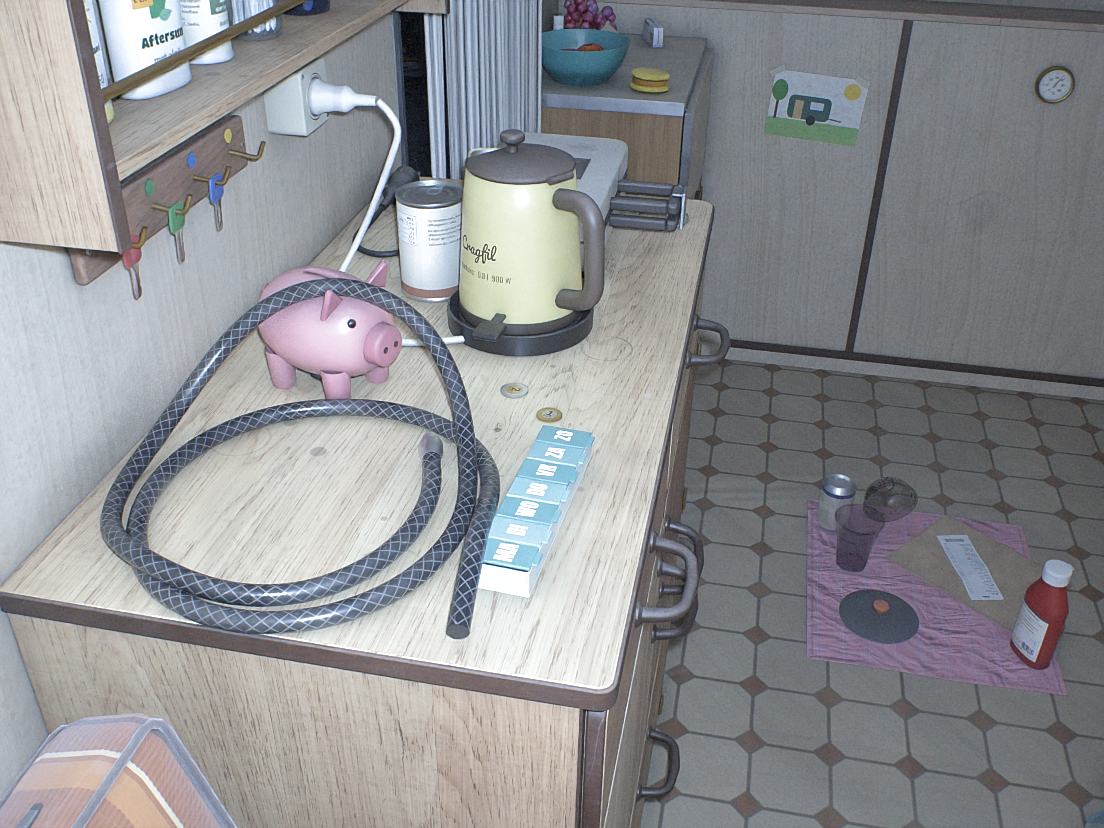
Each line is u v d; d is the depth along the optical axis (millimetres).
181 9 823
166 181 887
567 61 2009
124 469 850
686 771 1673
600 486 865
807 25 2366
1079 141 2376
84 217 647
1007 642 1921
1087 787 1653
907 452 2441
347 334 917
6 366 736
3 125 625
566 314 1055
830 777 1666
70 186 637
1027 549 2148
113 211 640
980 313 2629
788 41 2392
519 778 743
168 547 792
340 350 920
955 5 2386
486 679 692
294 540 801
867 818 1602
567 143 1328
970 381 2705
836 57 2389
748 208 2610
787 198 2578
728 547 2143
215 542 798
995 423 2551
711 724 1754
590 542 804
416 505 817
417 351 1052
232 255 1043
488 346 1043
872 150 2478
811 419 2556
